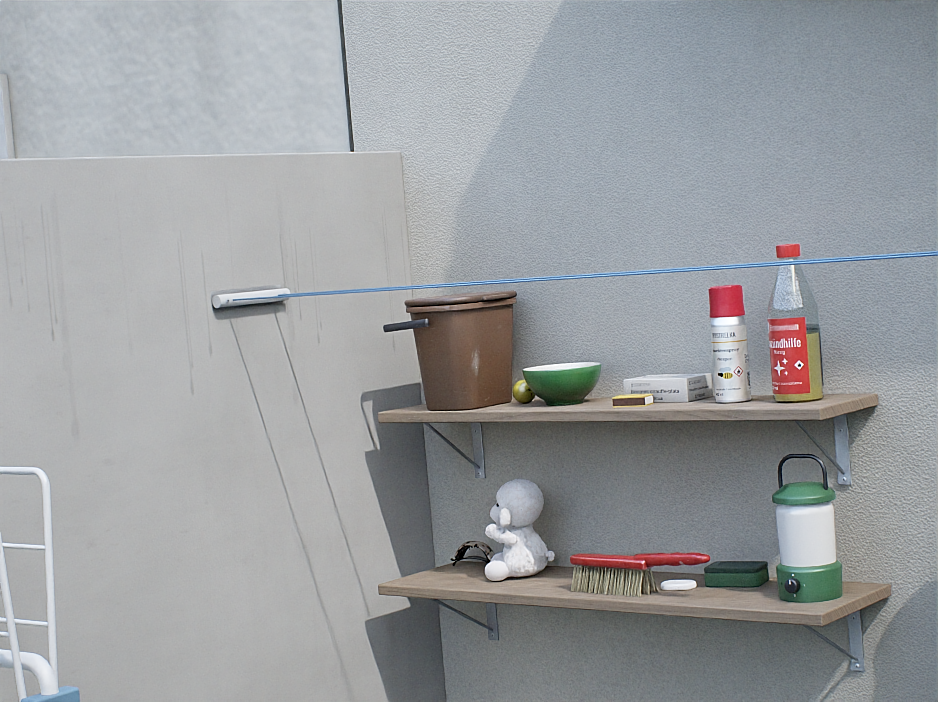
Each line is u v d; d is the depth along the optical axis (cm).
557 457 340.1
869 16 293.5
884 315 296.9
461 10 344.0
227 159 320.4
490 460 349.9
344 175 343.5
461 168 347.5
